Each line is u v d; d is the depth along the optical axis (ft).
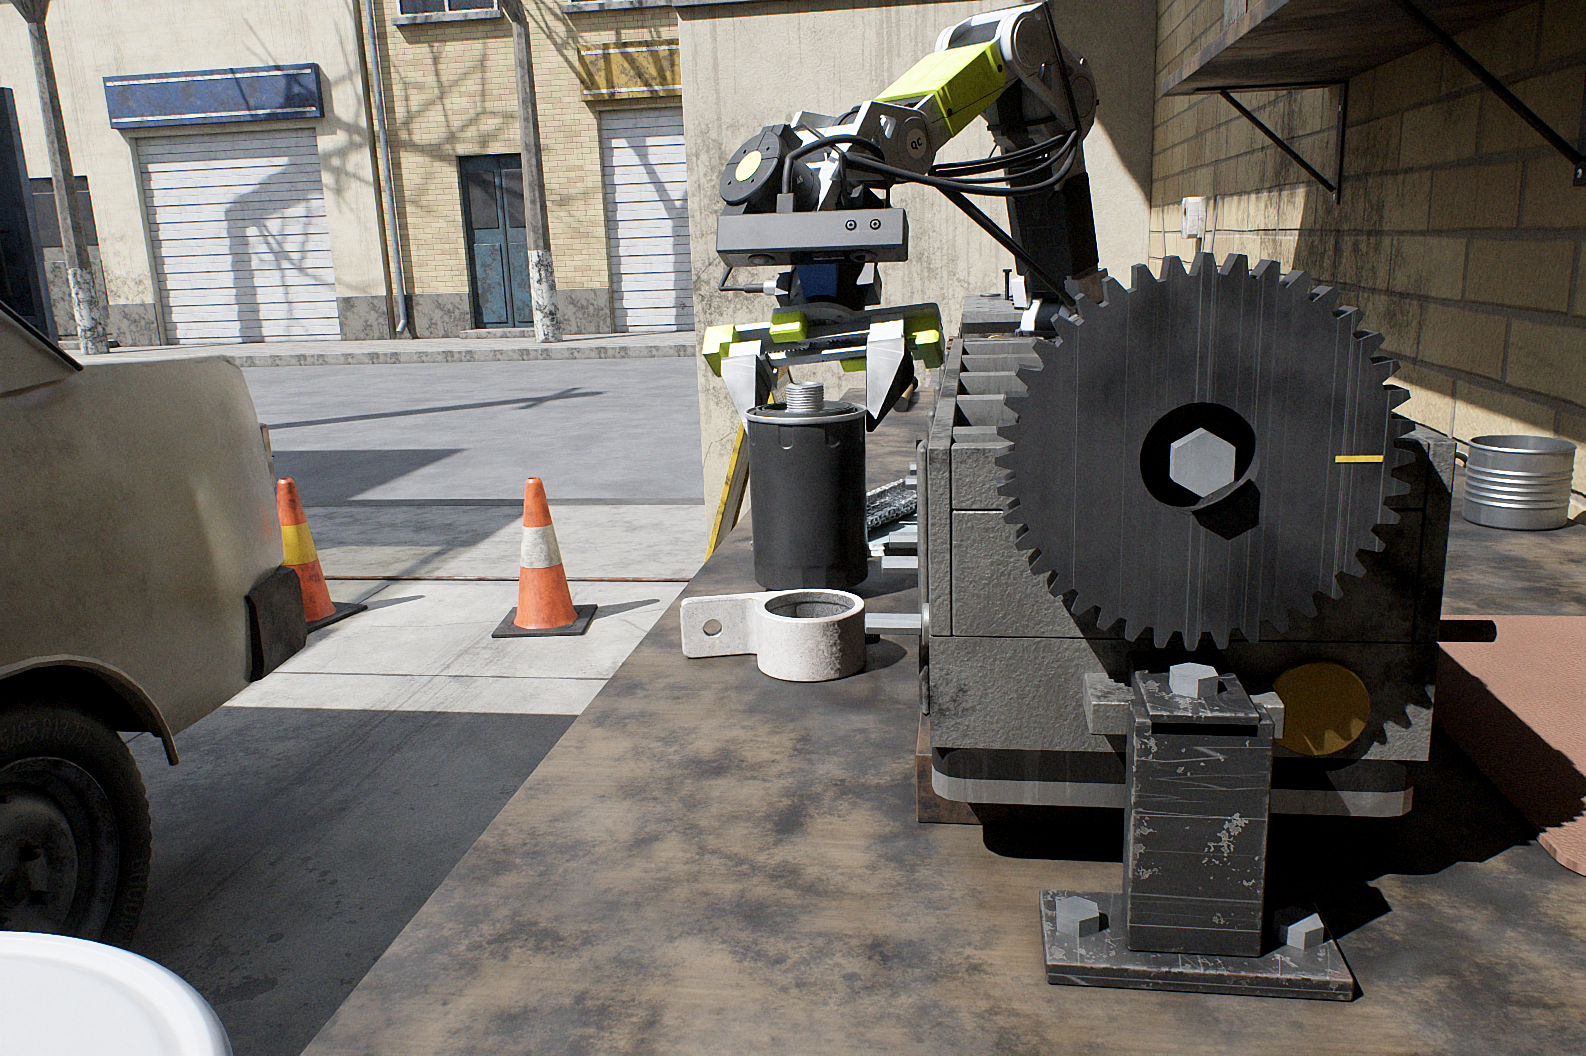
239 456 7.087
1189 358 1.152
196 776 8.672
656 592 12.813
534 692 10.058
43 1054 1.932
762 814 1.597
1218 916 1.194
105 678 5.933
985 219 2.951
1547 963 1.216
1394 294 4.460
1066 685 1.345
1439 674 1.953
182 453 6.474
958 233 11.025
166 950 6.489
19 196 13.250
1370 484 1.154
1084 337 1.162
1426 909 1.319
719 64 10.991
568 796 1.672
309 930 6.628
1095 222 10.820
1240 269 1.126
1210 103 7.973
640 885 1.432
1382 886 1.368
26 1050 1.943
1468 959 1.228
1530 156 3.364
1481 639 1.317
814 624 2.037
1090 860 1.449
